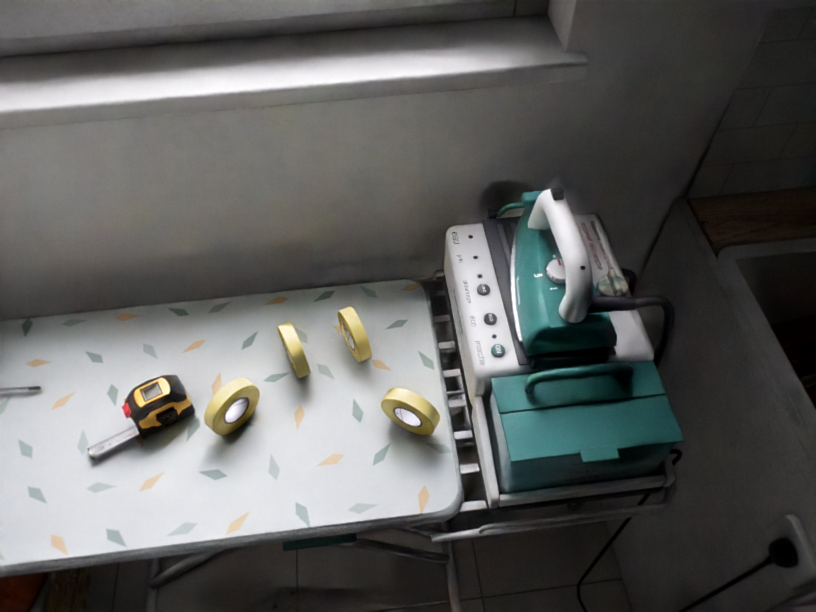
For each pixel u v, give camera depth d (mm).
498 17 941
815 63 942
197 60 893
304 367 919
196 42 919
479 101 939
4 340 1013
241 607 1595
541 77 889
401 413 900
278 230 1100
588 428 772
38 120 849
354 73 870
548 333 786
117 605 1602
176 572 1525
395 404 868
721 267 1065
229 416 904
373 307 1041
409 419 900
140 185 988
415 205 1092
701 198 1145
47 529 839
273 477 876
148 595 1588
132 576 1641
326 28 923
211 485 871
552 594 1603
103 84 863
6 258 1077
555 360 818
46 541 830
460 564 1648
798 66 943
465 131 979
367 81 863
